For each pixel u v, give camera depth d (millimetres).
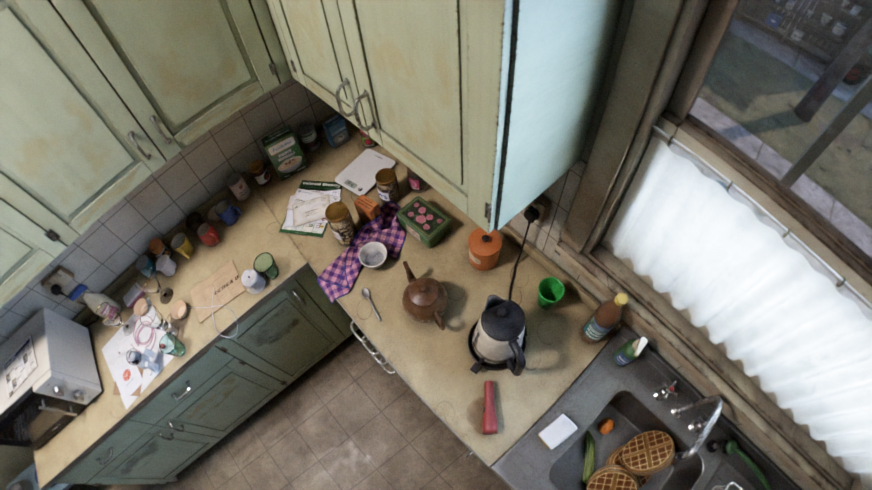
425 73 559
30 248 714
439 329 1195
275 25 926
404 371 1129
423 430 1835
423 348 1165
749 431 831
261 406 1789
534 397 1064
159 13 665
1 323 924
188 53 796
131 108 763
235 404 1590
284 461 1743
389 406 1909
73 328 1103
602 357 1111
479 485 1665
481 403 1065
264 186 1560
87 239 1094
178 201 1364
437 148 693
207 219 1489
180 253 1345
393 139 820
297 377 1875
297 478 1695
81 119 668
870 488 541
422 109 641
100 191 822
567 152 754
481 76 465
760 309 641
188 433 1426
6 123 527
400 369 1133
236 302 1272
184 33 750
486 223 728
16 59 479
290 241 1398
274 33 949
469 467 1719
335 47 730
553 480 1065
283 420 1868
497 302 1034
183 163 1280
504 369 1112
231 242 1414
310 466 1733
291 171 1558
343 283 1291
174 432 1337
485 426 993
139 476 1312
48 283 1003
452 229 1386
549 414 1032
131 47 666
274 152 1431
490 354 1042
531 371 1107
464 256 1327
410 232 1374
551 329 1172
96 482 1088
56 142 645
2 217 613
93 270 1181
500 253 1325
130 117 775
